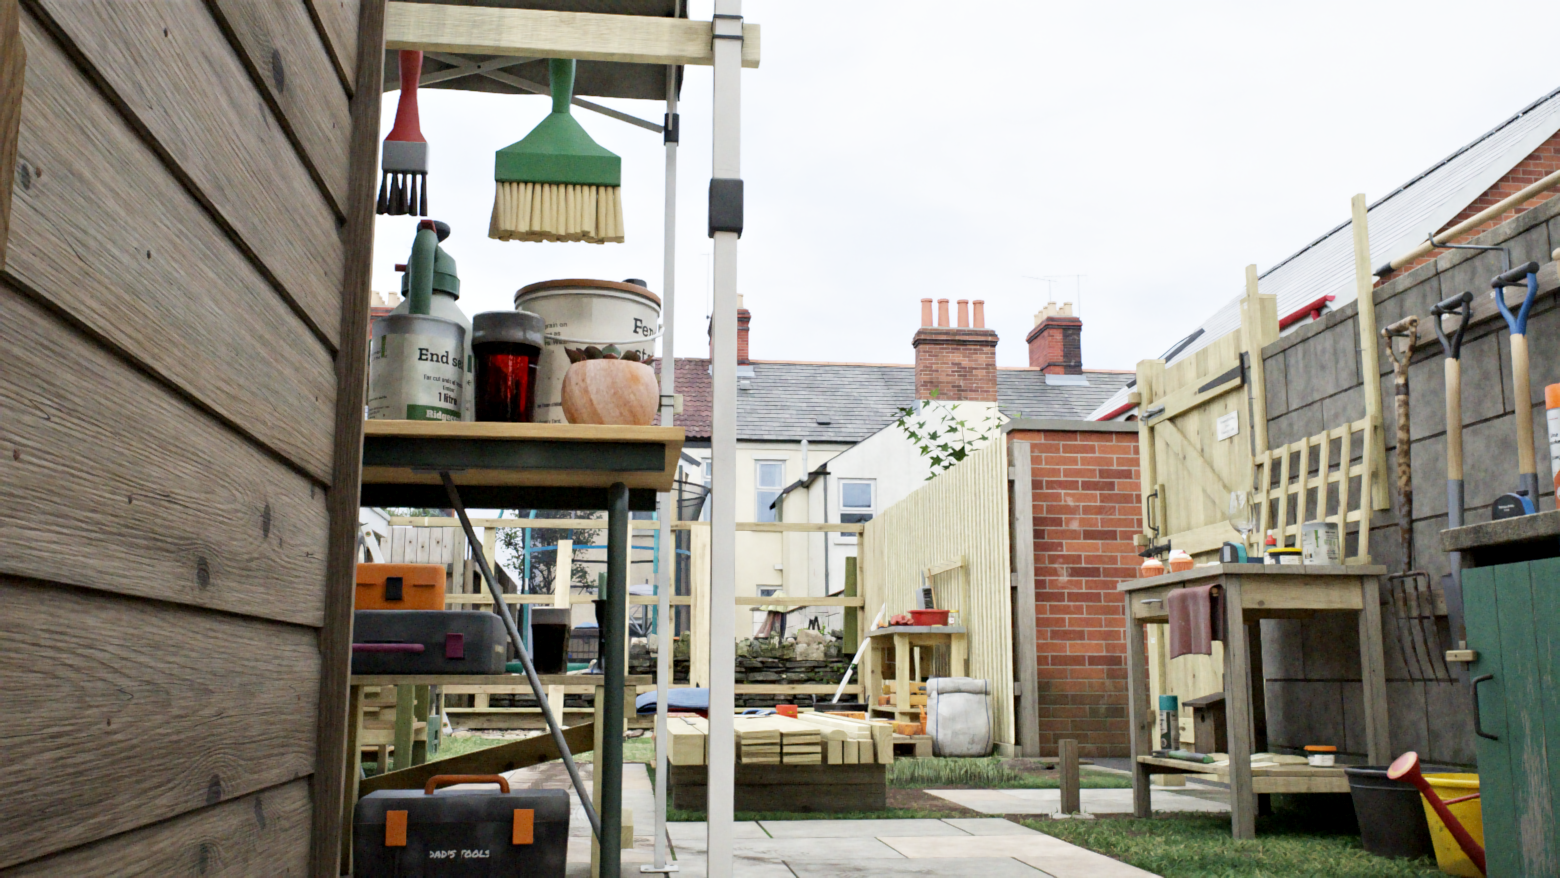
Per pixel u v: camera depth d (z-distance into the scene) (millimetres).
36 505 581
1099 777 6293
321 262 1110
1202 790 5602
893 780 5880
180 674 776
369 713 5685
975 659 8486
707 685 11873
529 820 2918
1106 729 7959
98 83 652
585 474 1697
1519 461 3257
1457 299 3535
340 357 1188
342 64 1174
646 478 1730
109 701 669
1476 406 3596
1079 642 8029
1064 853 3572
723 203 1462
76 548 625
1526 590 2567
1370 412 4060
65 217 605
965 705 7720
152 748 732
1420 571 3626
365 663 2912
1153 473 5947
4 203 551
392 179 1501
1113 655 8040
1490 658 2669
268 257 946
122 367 691
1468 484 3623
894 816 4462
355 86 1231
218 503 842
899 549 10868
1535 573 2543
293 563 1037
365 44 1239
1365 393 4089
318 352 1124
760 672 12603
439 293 1700
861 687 12421
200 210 811
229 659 873
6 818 559
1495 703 2651
